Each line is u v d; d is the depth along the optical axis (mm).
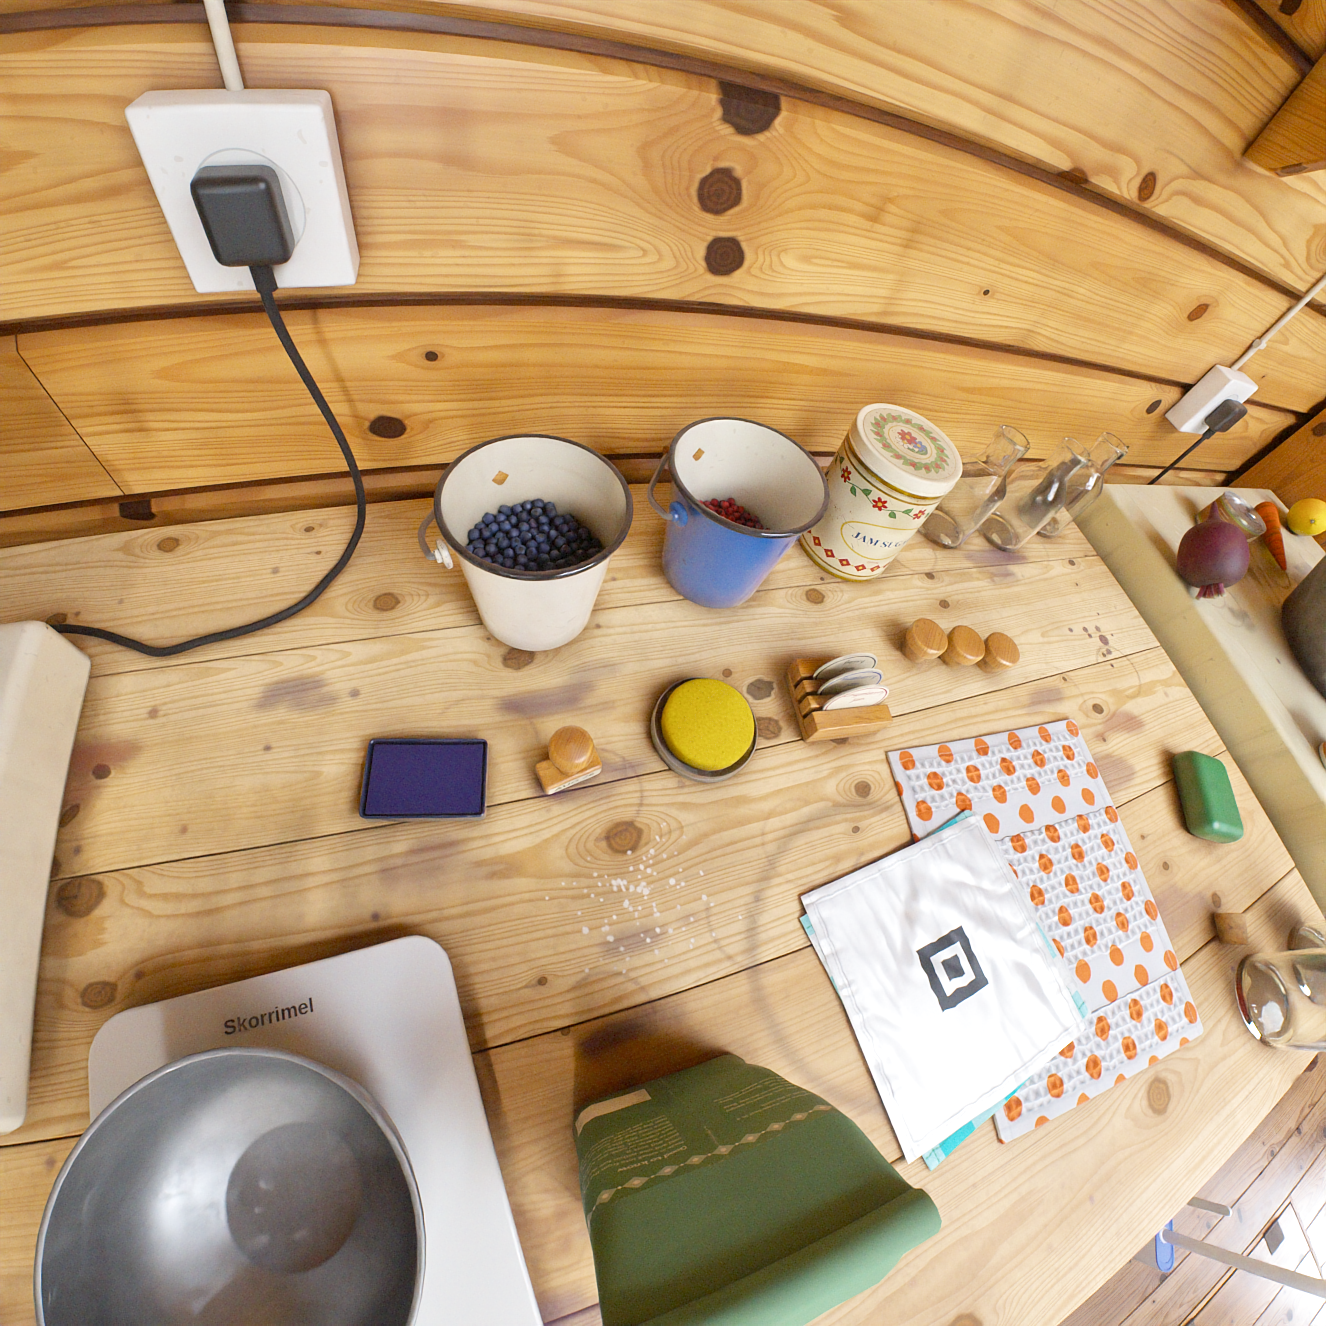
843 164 295
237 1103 190
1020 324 441
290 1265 171
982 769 399
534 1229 214
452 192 258
